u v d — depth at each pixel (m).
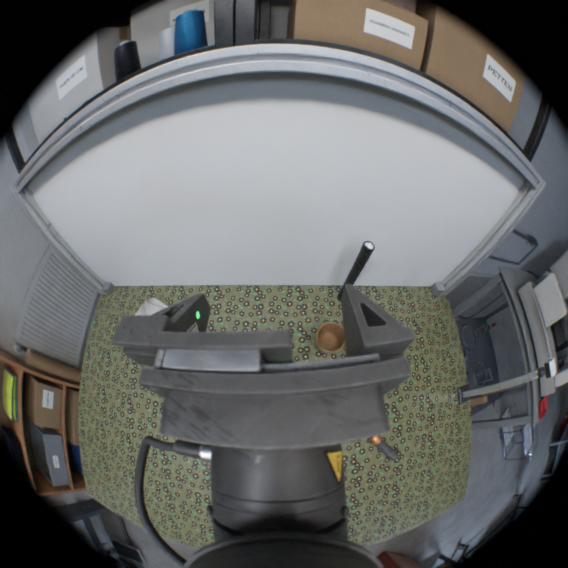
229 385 0.059
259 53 0.108
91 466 0.245
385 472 0.347
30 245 0.473
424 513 0.233
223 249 0.472
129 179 0.265
